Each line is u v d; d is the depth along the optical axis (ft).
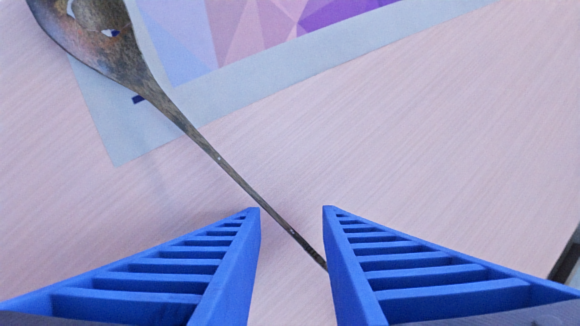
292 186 0.568
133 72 0.483
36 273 0.435
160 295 0.232
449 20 0.698
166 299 0.227
